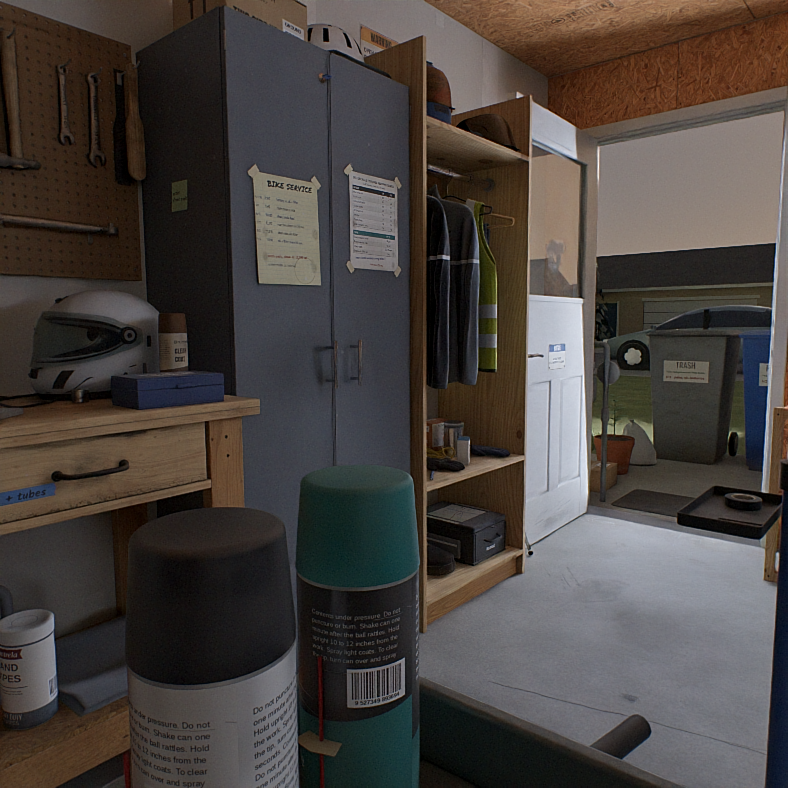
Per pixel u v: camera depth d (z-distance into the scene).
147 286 1.833
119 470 1.231
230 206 1.551
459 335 2.302
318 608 0.319
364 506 0.311
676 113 3.112
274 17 1.734
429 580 2.394
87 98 1.656
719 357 4.656
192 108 1.614
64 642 1.554
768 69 2.861
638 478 4.405
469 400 2.832
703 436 4.804
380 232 1.964
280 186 1.660
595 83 3.373
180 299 1.725
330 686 0.320
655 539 3.159
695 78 3.058
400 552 0.320
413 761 0.341
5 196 1.527
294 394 1.744
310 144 1.730
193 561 0.226
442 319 2.104
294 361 1.737
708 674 1.943
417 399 2.135
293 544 1.777
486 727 0.377
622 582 2.636
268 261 1.643
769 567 2.635
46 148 1.589
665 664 2.001
